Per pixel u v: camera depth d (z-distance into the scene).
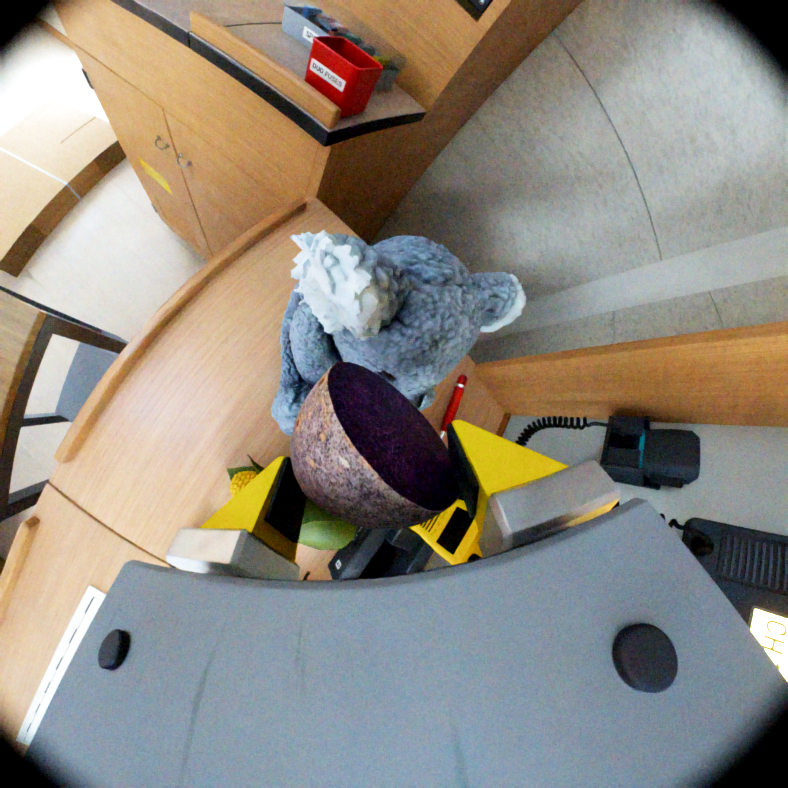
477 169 0.429
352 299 0.072
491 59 0.155
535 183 0.381
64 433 0.483
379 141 0.223
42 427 0.431
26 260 0.348
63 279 0.460
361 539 0.232
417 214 0.642
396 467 0.053
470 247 0.645
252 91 0.126
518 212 0.466
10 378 0.121
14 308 0.119
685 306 0.279
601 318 0.469
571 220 0.398
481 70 0.173
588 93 0.178
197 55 0.095
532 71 0.195
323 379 0.064
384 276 0.073
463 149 0.401
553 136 0.276
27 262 0.356
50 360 0.454
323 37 0.089
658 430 0.159
